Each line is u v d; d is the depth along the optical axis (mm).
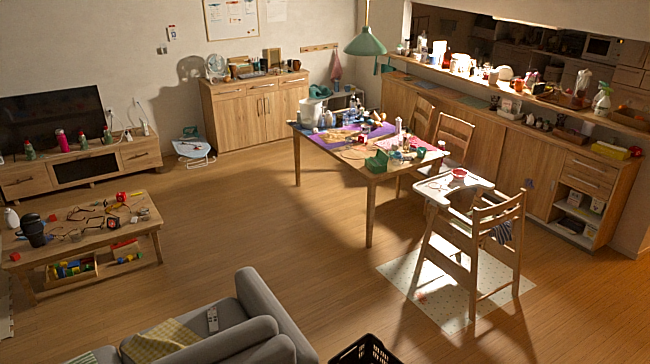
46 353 2790
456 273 3047
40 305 3143
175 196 4434
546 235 3901
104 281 3358
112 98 4666
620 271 3495
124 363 2281
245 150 5361
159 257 3503
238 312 2562
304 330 2954
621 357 2791
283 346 1974
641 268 3529
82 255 3542
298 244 3765
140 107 4846
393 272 3459
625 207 3576
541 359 2770
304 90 5398
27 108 4067
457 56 4623
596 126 3601
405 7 5090
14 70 4127
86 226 3283
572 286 3342
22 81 4194
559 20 3632
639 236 3545
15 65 4116
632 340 2907
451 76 4418
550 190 3814
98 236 3176
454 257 3625
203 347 1894
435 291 3280
